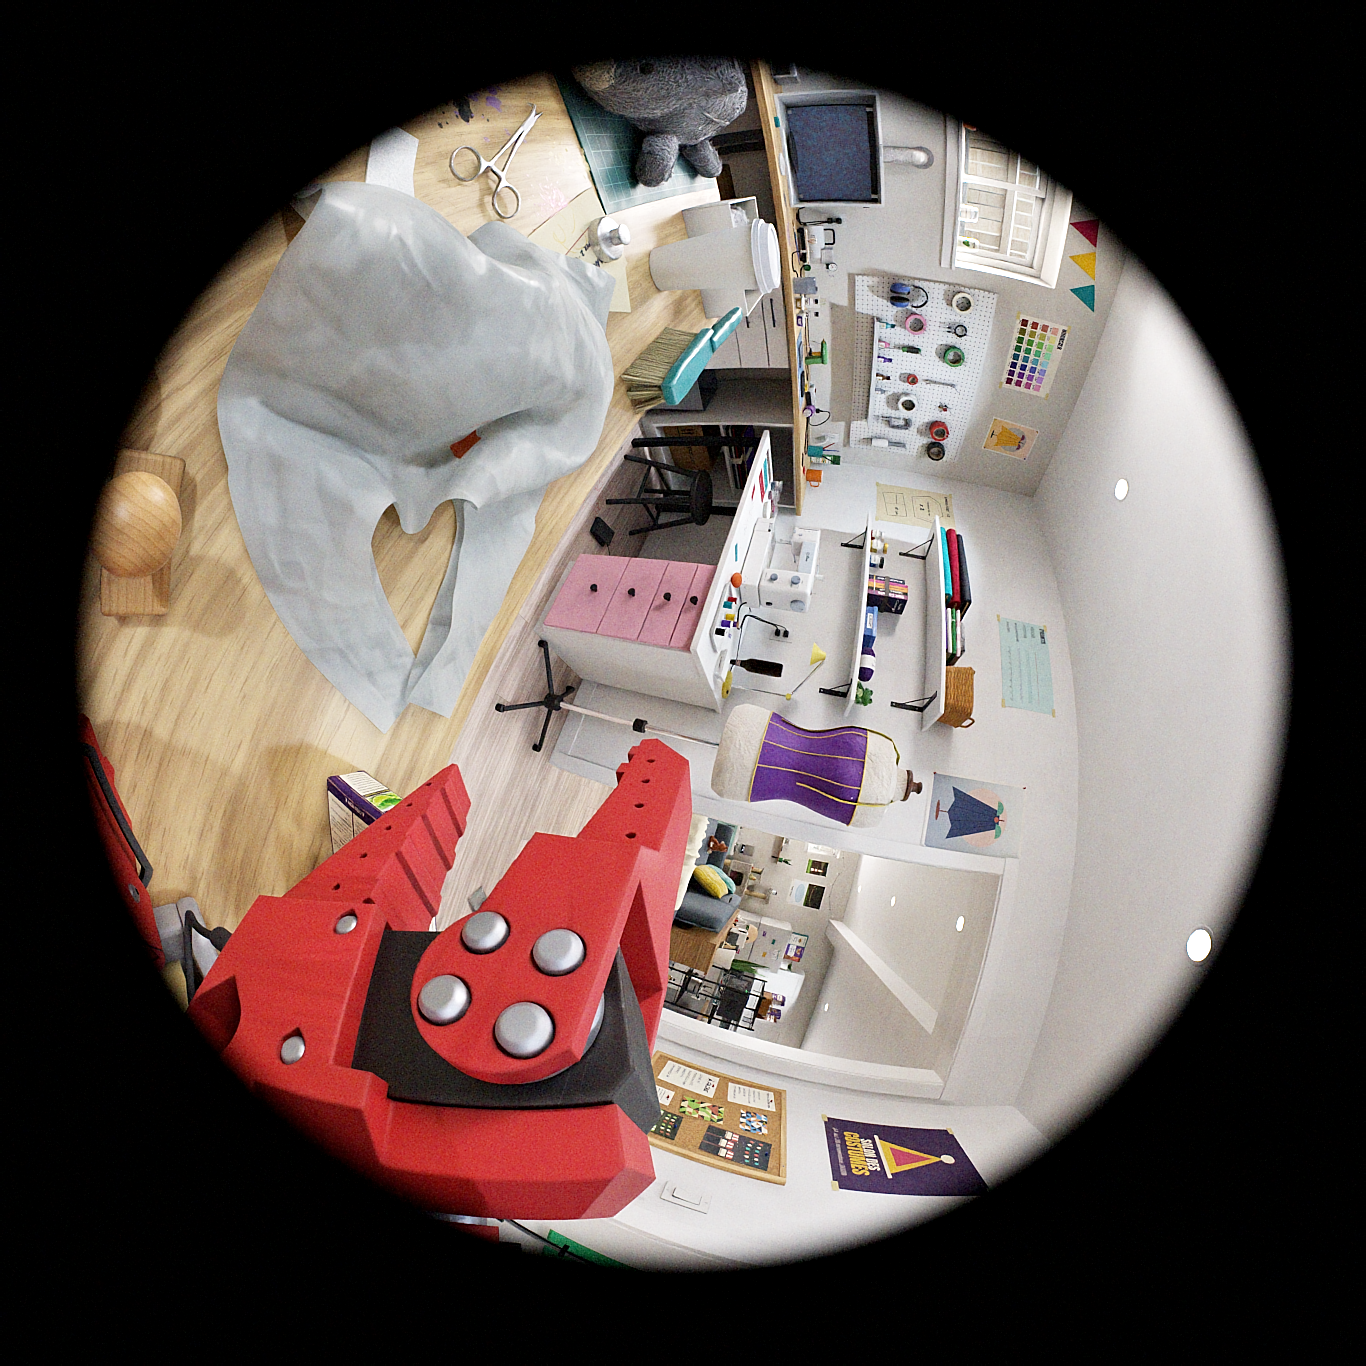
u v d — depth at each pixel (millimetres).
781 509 2315
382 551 186
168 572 75
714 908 2746
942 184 760
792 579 1575
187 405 67
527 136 134
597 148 189
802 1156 603
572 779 2106
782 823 1525
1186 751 668
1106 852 939
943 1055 970
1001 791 1353
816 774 1220
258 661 128
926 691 1597
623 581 1538
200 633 99
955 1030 996
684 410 2010
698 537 2343
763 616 1998
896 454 2193
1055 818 1226
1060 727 1382
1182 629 746
